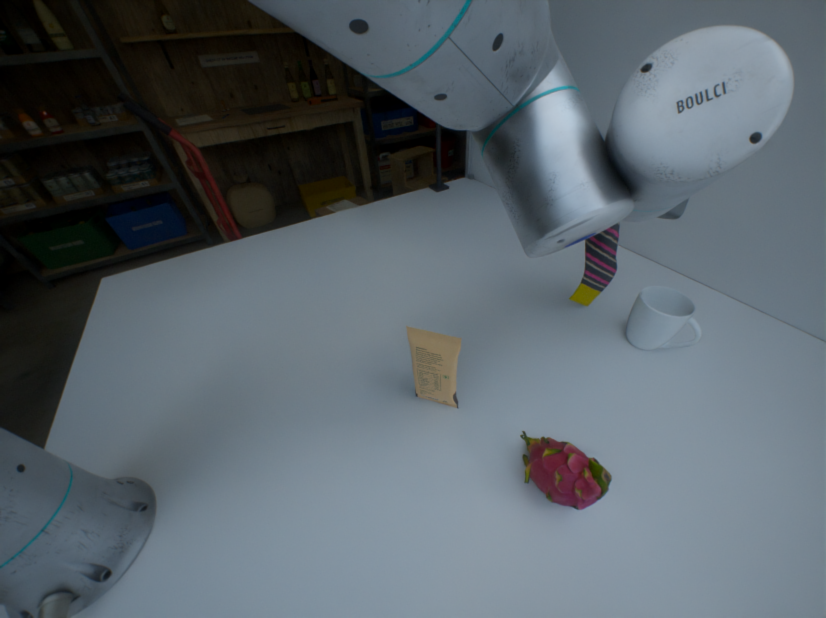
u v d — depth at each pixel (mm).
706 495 404
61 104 2027
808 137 510
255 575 364
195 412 531
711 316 648
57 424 523
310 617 335
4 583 289
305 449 475
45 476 311
